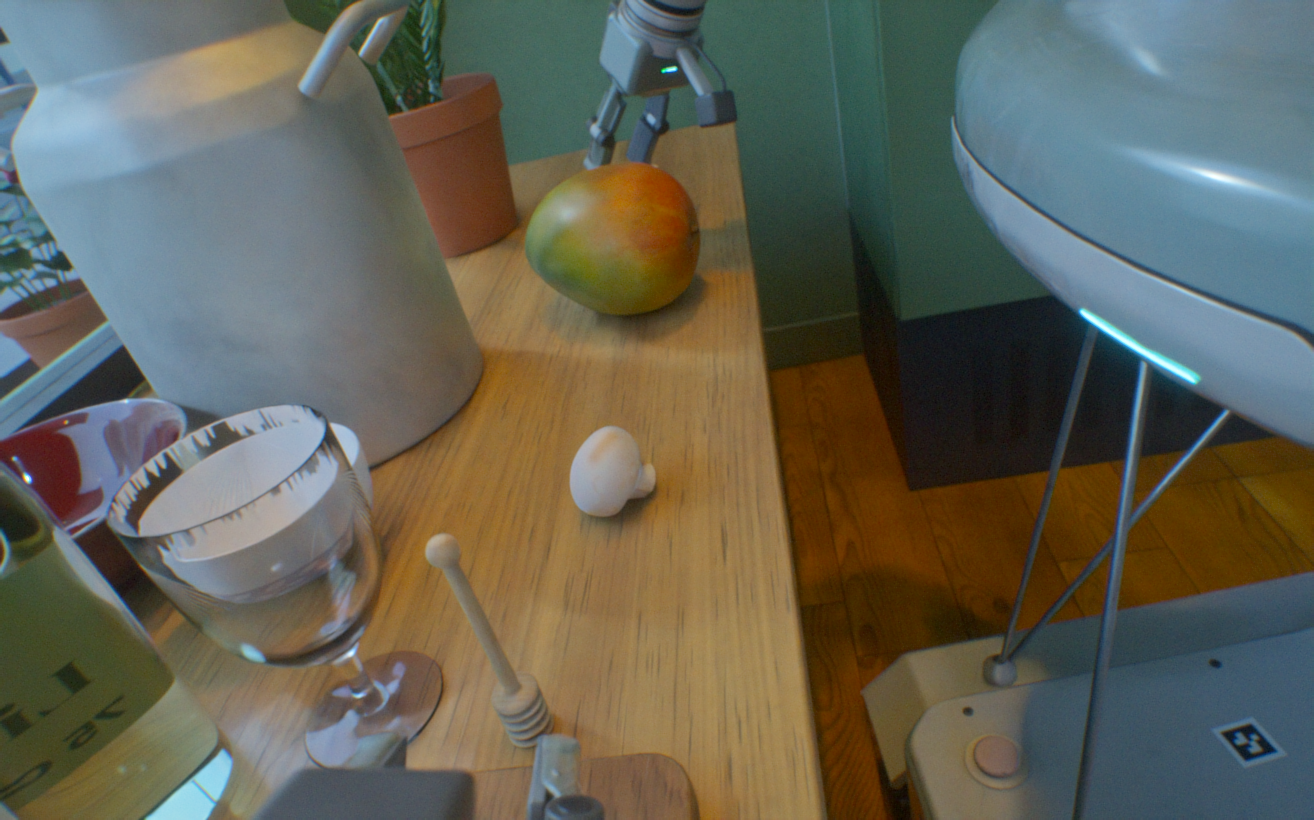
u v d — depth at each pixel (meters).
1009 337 1.107
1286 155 0.209
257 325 0.498
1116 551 0.426
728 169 0.960
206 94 0.448
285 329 0.504
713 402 0.544
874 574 1.132
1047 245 0.300
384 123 0.545
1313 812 0.562
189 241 0.467
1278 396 0.222
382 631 0.429
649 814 0.291
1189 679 0.663
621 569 0.428
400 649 0.415
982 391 1.154
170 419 0.529
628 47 0.654
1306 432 0.224
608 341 0.653
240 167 0.460
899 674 0.815
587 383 0.603
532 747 0.348
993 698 0.687
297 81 0.475
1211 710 0.637
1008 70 0.333
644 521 0.457
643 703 0.354
